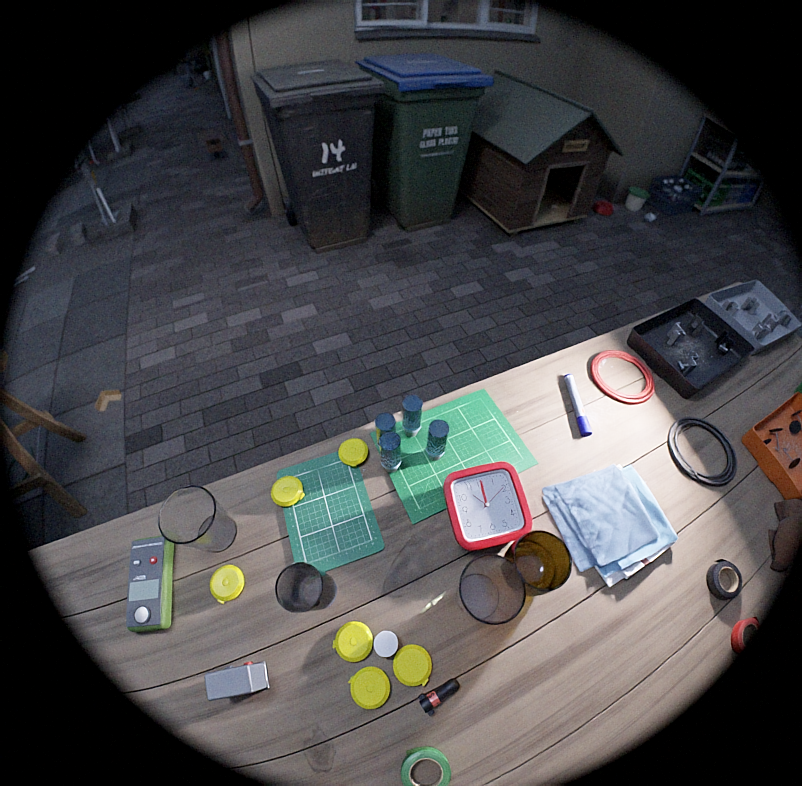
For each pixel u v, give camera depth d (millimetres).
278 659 439
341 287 2215
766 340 819
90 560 490
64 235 2640
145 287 2200
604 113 2711
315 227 2234
